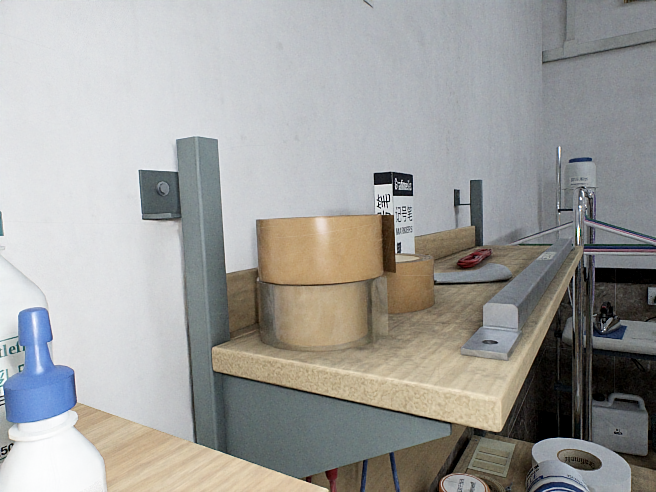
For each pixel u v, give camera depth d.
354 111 0.667
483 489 0.724
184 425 0.403
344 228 0.321
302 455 0.320
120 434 0.252
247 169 0.470
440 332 0.358
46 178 0.302
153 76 0.372
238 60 0.457
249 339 0.361
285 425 0.325
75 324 0.319
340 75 0.631
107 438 0.248
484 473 0.969
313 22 0.573
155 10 0.373
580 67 2.436
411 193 0.605
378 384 0.269
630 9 2.297
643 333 2.018
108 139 0.339
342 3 0.634
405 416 0.273
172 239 0.390
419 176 0.899
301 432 0.318
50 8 0.303
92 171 0.329
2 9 0.279
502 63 1.587
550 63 2.509
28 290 0.215
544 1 2.497
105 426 0.263
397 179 0.558
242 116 0.463
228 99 0.446
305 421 0.315
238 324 0.390
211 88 0.427
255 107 0.480
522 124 1.967
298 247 0.320
